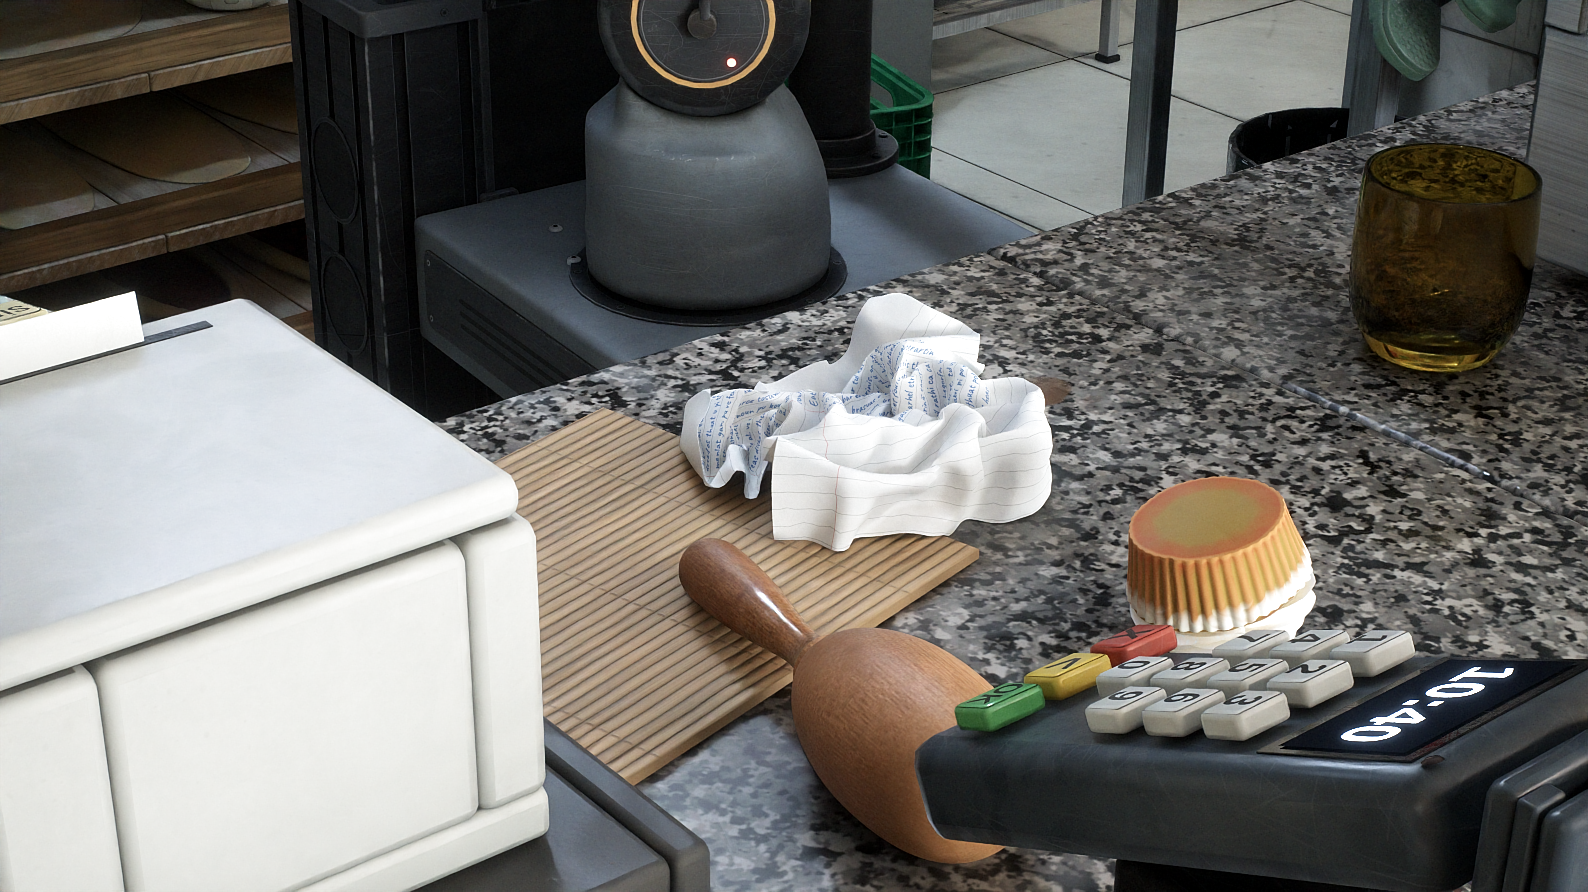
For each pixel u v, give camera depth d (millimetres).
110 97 2189
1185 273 1233
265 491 573
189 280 2534
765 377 1124
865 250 1498
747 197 1381
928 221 1539
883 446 985
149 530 556
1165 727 581
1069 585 964
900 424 984
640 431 1065
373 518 563
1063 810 603
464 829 607
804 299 1429
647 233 1394
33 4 2367
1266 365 1140
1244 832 554
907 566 966
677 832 629
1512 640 931
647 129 1379
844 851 812
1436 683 569
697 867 625
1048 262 1244
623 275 1414
